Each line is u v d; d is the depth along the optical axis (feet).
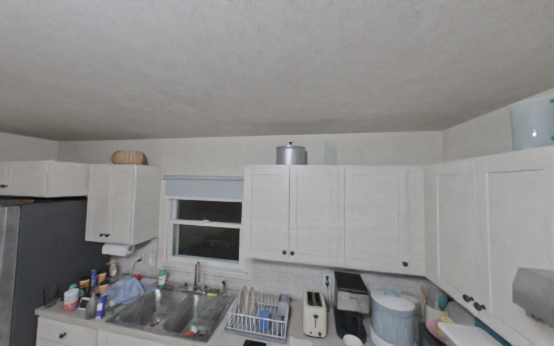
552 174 1.952
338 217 4.538
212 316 5.504
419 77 2.588
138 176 5.805
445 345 2.969
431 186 3.855
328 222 4.539
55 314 4.761
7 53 2.275
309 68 2.440
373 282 5.188
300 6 1.586
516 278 1.804
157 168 6.535
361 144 5.449
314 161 5.687
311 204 4.638
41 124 5.294
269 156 5.969
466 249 2.990
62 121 4.969
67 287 5.596
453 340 2.585
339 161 5.545
